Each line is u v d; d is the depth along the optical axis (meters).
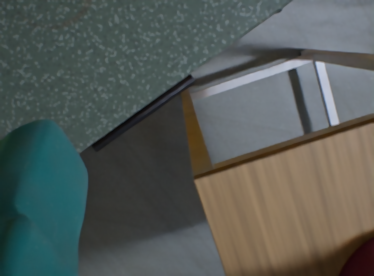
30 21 0.379
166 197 1.368
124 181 1.354
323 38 1.271
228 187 0.479
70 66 0.388
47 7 0.377
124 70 0.390
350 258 0.497
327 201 0.485
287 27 1.262
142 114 0.517
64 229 0.067
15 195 0.060
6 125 0.399
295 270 0.503
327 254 0.499
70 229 0.069
